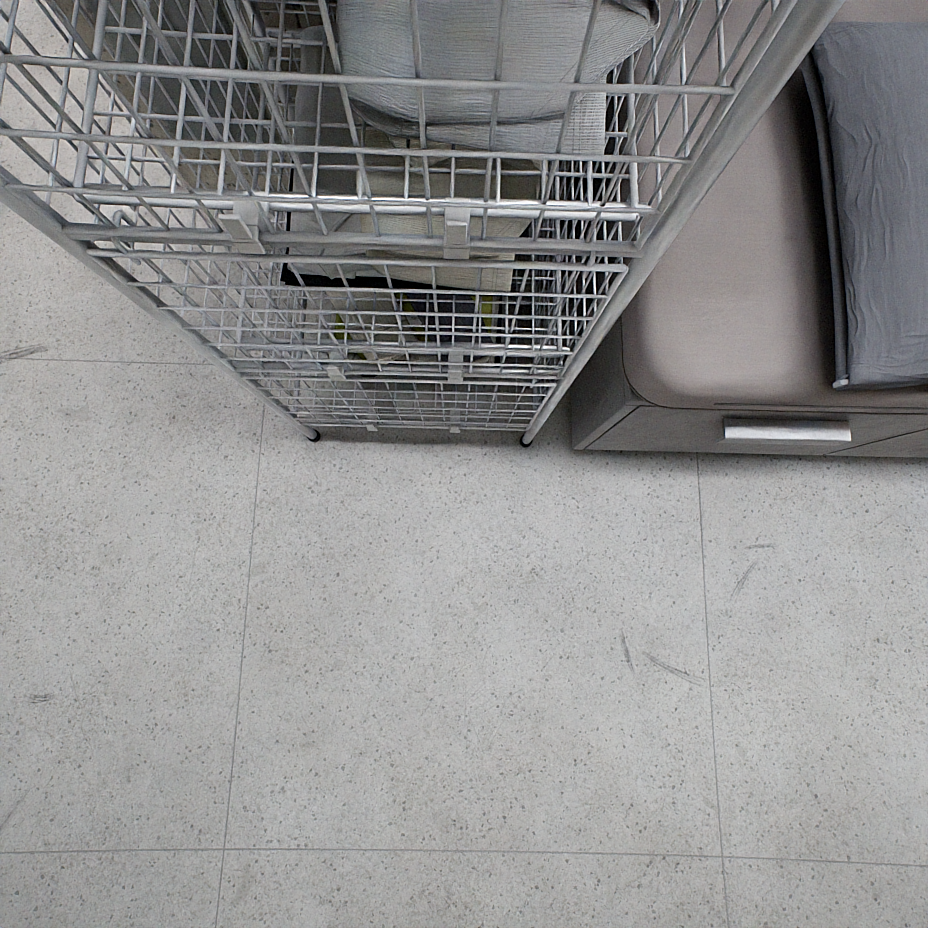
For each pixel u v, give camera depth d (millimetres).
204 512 817
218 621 789
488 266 303
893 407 490
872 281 409
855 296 416
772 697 785
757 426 583
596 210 251
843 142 435
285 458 835
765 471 847
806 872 745
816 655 797
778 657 795
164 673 774
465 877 734
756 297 465
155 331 869
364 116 287
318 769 755
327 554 810
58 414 840
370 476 833
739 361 457
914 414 521
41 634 781
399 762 759
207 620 789
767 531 830
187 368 859
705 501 836
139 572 799
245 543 810
